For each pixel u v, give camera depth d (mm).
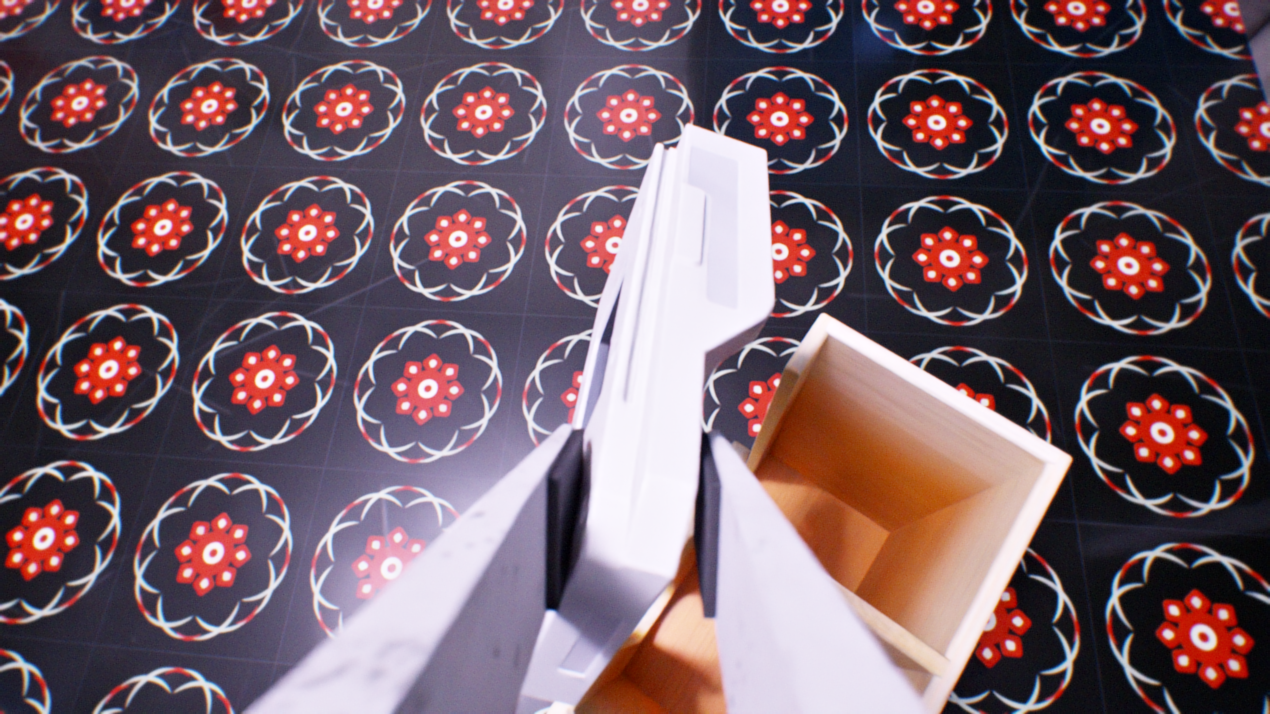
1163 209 607
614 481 111
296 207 668
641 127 677
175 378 609
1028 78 668
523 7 746
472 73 717
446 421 578
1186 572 498
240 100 724
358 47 740
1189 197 610
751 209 165
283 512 558
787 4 723
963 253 604
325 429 582
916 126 656
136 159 703
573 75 707
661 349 123
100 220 678
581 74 707
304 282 637
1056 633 489
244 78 735
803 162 650
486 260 633
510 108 696
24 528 567
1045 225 609
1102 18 690
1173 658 479
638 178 655
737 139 664
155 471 578
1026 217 613
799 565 67
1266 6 1405
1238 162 619
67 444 592
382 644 50
